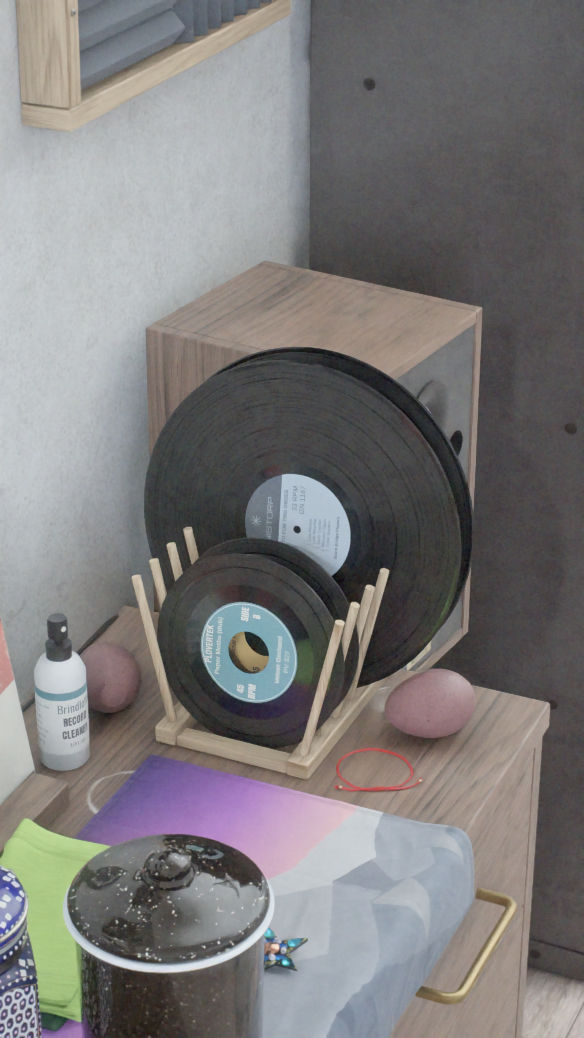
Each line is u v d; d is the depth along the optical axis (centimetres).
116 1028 145.1
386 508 185.4
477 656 256.1
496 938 178.7
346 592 189.4
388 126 232.3
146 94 205.5
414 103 229.9
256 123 229.6
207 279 225.9
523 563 248.2
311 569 183.5
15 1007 144.3
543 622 250.4
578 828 260.5
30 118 184.6
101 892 145.3
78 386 204.3
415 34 226.6
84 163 197.0
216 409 189.4
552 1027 263.2
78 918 143.8
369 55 229.7
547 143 225.5
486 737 188.8
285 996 158.0
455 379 211.0
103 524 214.6
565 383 236.3
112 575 218.7
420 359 202.7
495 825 185.9
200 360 205.2
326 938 163.9
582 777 257.1
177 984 142.1
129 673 189.5
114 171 202.6
